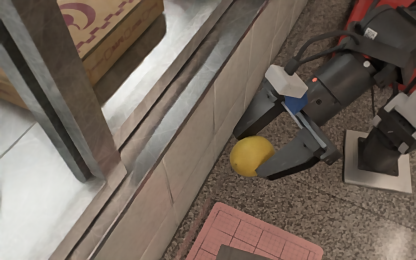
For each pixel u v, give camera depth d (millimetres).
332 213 775
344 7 1189
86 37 466
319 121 440
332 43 1086
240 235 740
